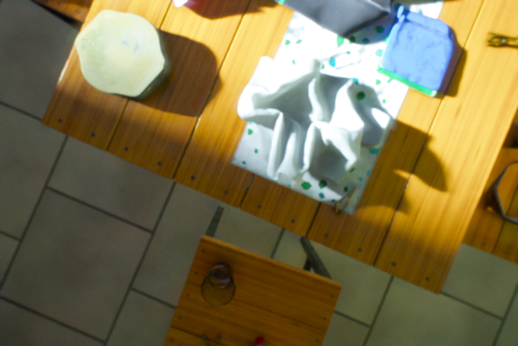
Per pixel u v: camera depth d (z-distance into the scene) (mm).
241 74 553
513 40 543
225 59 554
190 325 811
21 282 1259
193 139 550
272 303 812
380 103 550
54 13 1039
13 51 1277
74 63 553
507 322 1255
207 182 549
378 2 535
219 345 810
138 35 513
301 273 814
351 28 530
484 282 1259
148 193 1266
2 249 1262
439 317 1256
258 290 812
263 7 555
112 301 1257
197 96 552
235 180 549
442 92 552
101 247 1262
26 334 1255
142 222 1264
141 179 1267
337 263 1260
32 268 1260
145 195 1266
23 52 1277
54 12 1037
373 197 548
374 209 548
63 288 1258
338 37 553
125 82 511
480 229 816
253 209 548
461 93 552
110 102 552
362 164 548
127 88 511
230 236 1262
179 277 1259
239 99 552
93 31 513
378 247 546
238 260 814
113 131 551
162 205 1265
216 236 1262
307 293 812
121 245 1262
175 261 1260
